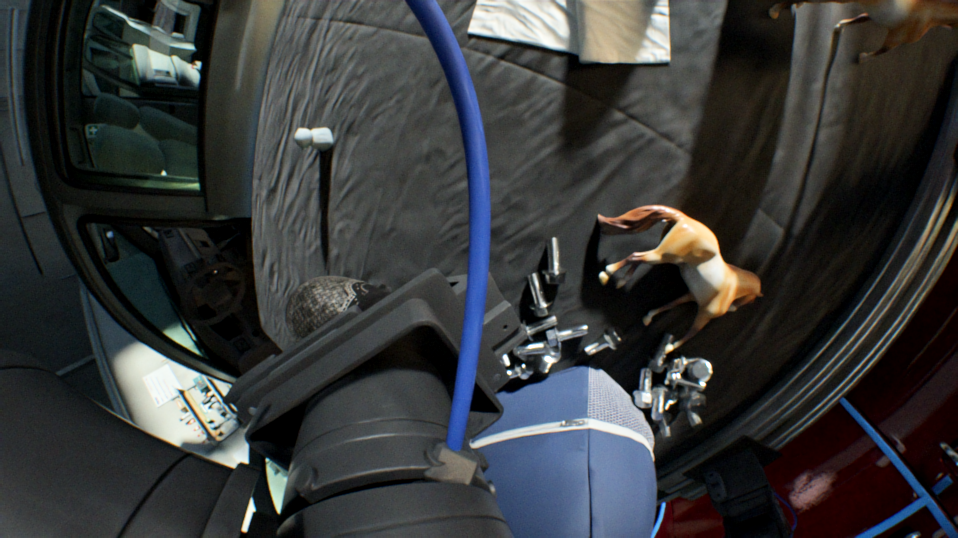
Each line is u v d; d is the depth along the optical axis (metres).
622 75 0.223
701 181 0.227
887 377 0.285
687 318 0.273
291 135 0.395
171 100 0.873
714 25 0.168
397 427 0.051
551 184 0.285
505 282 0.341
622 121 0.239
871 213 0.141
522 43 0.244
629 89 0.225
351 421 0.050
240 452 2.422
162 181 0.392
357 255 0.417
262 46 0.392
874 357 0.142
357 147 0.354
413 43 0.279
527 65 0.251
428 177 0.331
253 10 0.329
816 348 0.204
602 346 0.302
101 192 0.263
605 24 0.200
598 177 0.266
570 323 0.329
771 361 0.241
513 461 0.245
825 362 0.182
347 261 0.431
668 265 0.266
